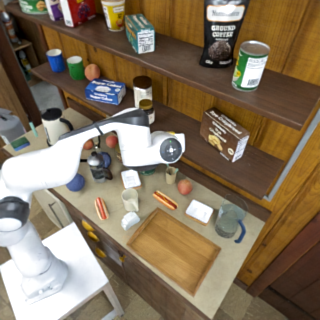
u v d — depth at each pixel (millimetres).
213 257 1083
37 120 2825
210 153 998
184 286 1017
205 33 744
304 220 1096
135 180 1379
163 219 1240
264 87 732
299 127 629
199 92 1037
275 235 1280
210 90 731
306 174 951
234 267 1098
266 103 681
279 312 1773
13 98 2450
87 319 1743
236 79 710
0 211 653
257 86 723
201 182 1371
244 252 1142
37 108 2755
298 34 699
